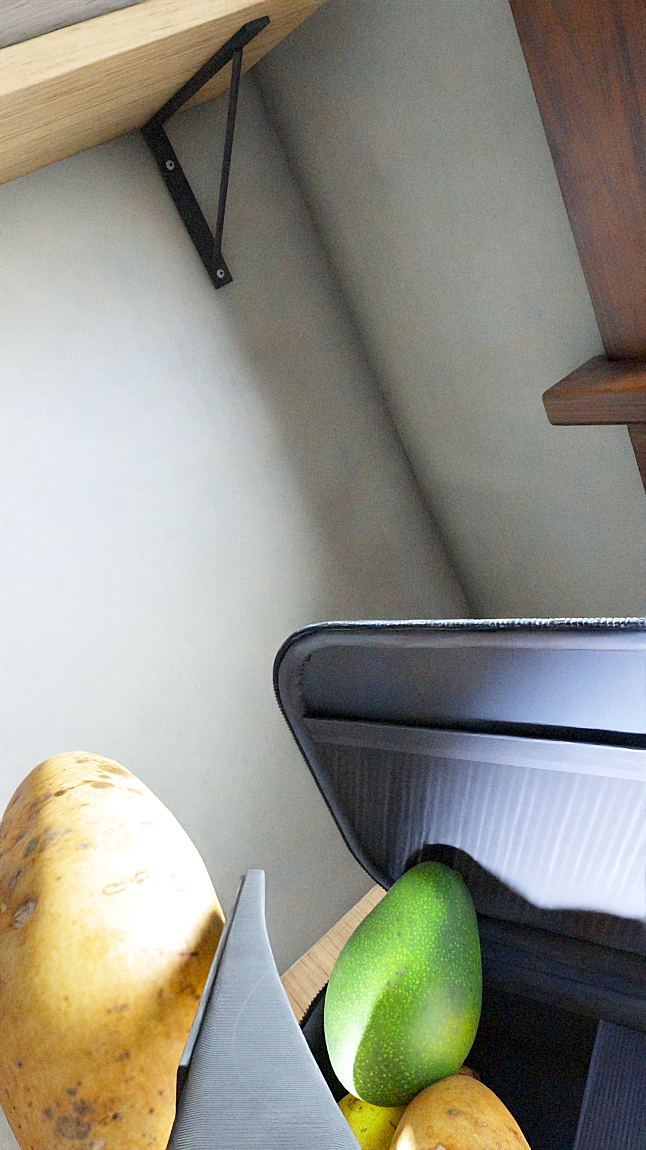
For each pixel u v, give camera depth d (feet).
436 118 1.772
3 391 1.958
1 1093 0.434
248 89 2.166
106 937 0.451
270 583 2.447
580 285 1.727
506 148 1.675
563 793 0.868
